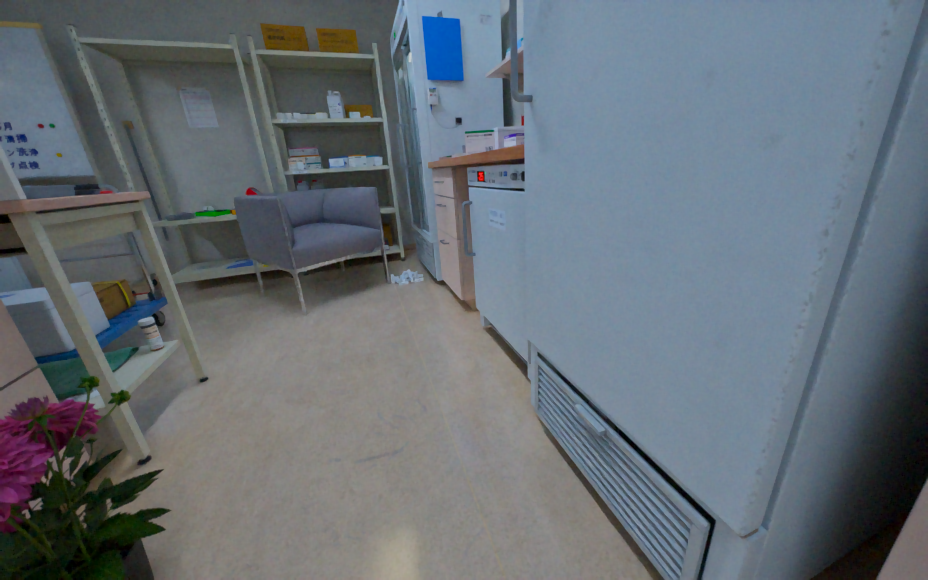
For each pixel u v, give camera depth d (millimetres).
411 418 1121
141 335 1899
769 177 347
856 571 644
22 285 1764
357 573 693
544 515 784
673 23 417
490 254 1346
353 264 3135
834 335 364
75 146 2338
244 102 2770
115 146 2228
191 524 816
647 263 516
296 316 2023
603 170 574
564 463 916
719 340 426
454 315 1894
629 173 521
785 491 441
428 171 2114
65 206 857
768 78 334
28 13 2247
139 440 990
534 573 674
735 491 439
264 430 1110
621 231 557
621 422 637
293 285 2624
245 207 2084
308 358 1539
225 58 2530
